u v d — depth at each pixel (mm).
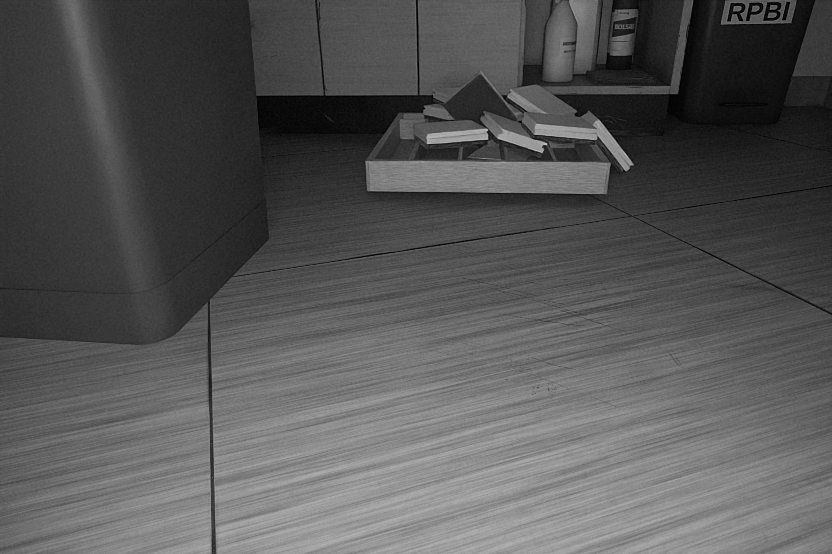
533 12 1620
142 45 492
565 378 499
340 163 1178
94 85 453
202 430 449
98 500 388
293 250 771
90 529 367
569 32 1274
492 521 365
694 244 758
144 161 508
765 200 909
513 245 769
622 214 867
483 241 784
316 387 496
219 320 605
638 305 613
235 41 663
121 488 397
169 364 533
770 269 685
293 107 1430
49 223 513
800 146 1216
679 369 507
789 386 482
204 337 575
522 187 913
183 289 589
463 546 349
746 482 389
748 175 1035
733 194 940
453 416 457
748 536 351
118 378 515
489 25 1223
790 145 1226
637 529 357
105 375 520
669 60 1257
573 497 381
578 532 356
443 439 434
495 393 483
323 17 1264
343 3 1246
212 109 622
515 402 471
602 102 1320
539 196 954
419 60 1274
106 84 459
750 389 480
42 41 435
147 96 505
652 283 659
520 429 442
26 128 471
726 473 397
